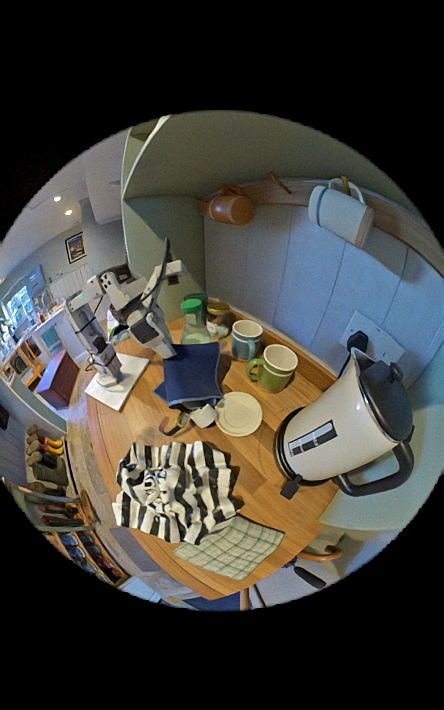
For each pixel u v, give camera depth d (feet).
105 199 1.276
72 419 3.180
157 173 0.307
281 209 0.594
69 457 2.177
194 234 1.254
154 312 0.630
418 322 0.221
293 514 0.447
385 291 0.378
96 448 0.683
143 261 1.131
